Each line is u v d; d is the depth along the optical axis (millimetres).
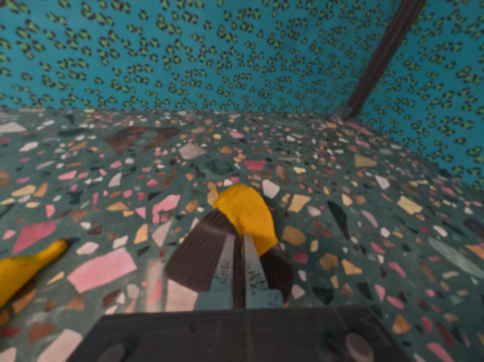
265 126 460
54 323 133
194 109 473
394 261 209
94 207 213
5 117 338
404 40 454
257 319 51
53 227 188
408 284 190
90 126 352
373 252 214
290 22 393
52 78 351
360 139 473
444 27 381
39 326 131
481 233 262
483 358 149
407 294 182
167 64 386
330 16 406
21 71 332
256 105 515
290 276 176
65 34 314
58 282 152
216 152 338
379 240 229
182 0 323
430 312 171
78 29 314
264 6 361
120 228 197
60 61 336
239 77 446
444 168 400
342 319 51
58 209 205
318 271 188
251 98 495
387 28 458
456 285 196
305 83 508
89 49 336
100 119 378
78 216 201
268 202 255
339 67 501
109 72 368
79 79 363
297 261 194
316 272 187
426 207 292
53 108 386
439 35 389
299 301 164
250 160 331
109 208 215
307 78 498
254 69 442
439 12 386
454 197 324
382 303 172
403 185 332
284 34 406
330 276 186
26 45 310
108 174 258
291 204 258
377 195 300
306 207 257
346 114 589
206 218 128
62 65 341
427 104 420
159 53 369
